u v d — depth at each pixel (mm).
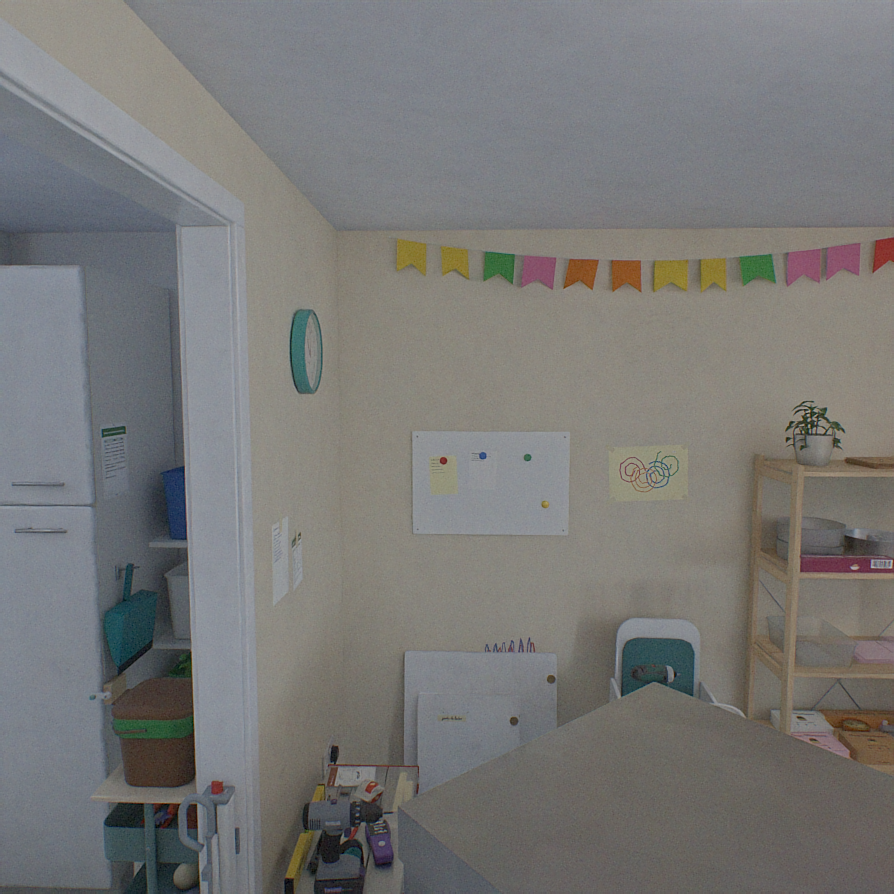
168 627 2591
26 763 2158
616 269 2517
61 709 2137
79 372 2034
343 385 2608
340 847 1793
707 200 2111
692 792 1295
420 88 1293
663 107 1383
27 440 2059
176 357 2619
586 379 2574
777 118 1442
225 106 1380
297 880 1731
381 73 1229
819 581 2617
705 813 1233
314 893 1686
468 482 2614
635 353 2559
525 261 2528
